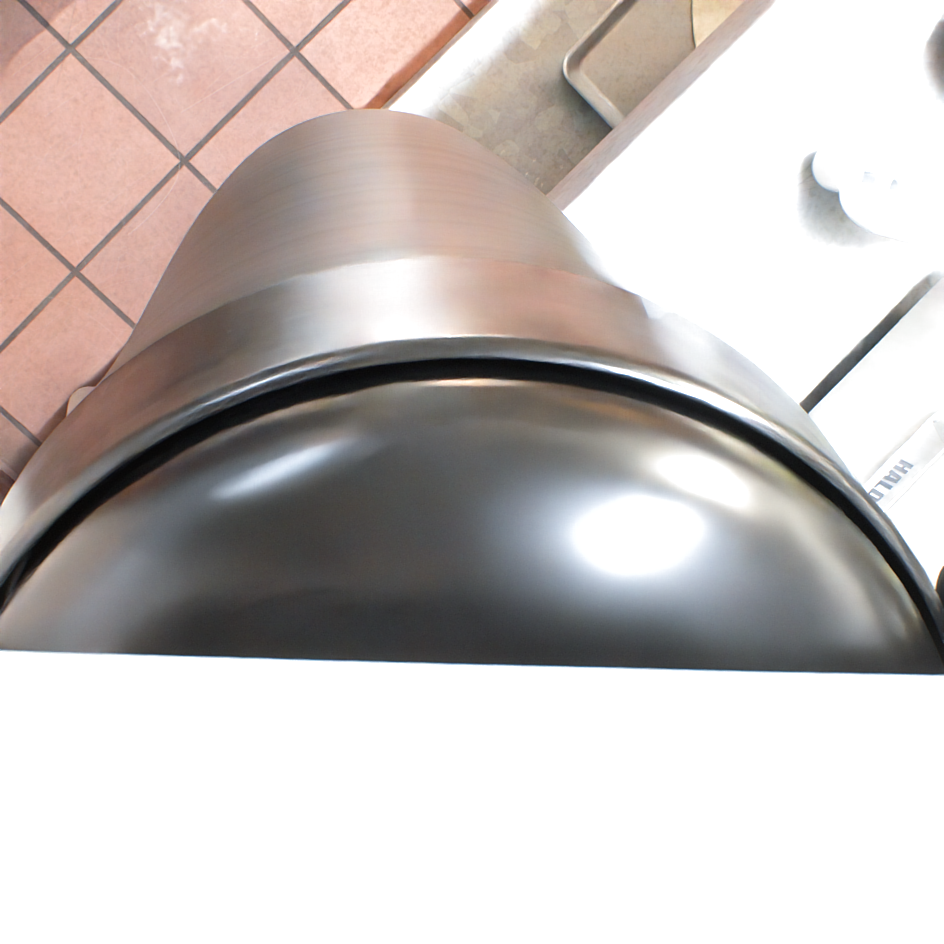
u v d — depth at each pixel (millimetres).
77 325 1434
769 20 591
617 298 106
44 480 97
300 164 192
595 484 86
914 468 535
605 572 85
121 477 92
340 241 125
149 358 104
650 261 605
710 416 96
